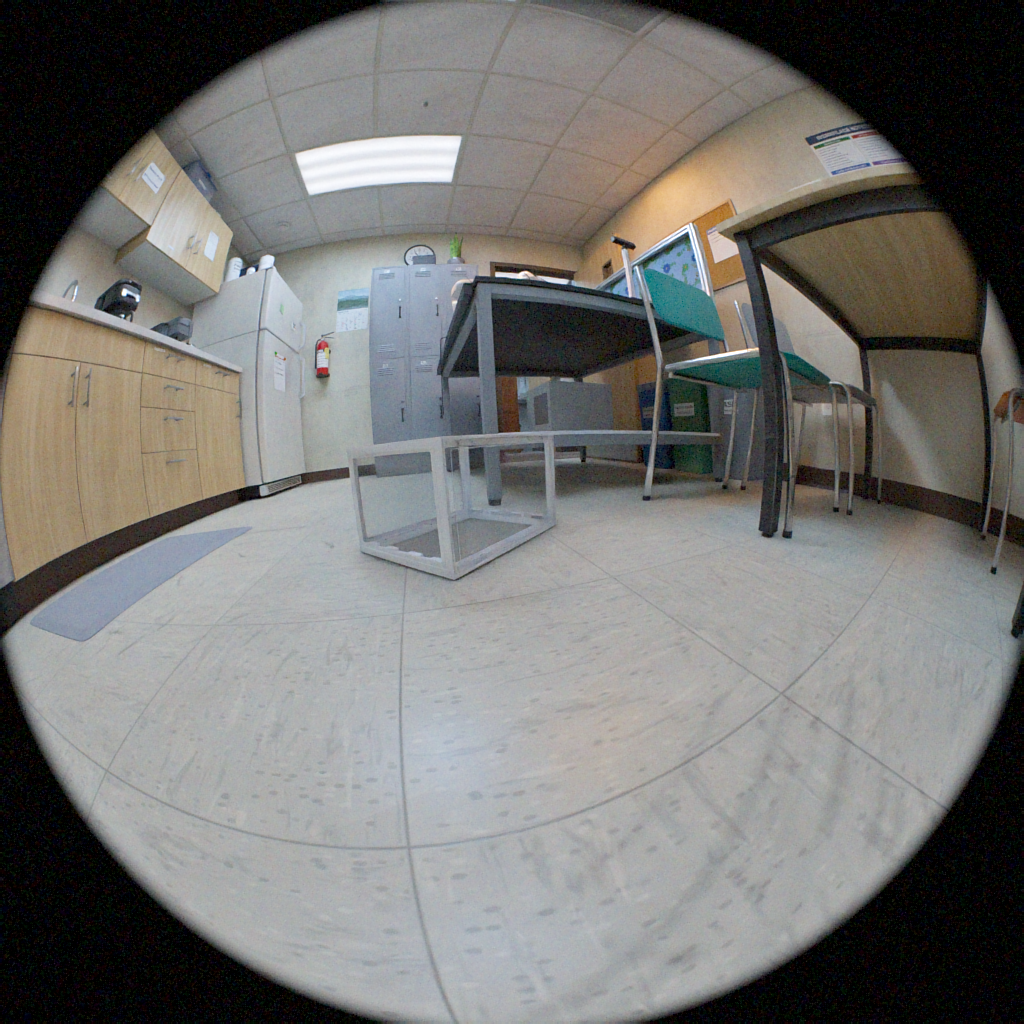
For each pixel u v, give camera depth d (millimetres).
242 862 56
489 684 266
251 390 1580
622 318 1225
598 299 1009
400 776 164
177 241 623
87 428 357
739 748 152
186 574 487
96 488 434
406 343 2240
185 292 1030
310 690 239
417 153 1211
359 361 2492
